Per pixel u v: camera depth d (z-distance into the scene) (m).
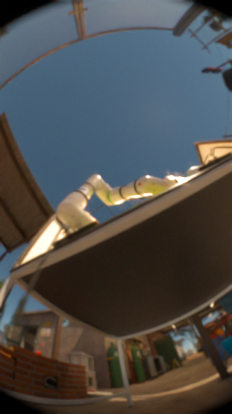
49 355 1.776
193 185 0.424
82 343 2.182
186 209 0.492
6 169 1.504
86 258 0.507
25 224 1.901
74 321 0.665
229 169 0.422
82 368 0.612
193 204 0.489
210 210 0.514
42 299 0.566
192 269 0.641
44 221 1.891
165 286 0.656
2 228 1.907
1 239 1.989
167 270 0.603
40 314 3.481
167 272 0.609
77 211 0.644
